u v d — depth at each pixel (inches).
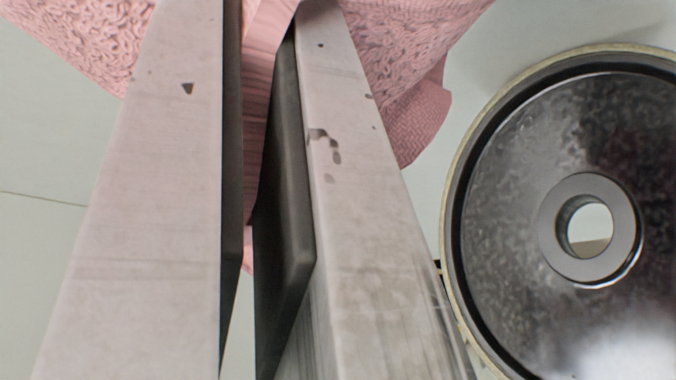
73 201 19.92
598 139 9.78
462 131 13.97
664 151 9.05
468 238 11.20
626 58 9.34
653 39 9.79
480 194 11.17
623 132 9.52
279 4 2.04
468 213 11.29
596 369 9.24
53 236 19.51
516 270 10.43
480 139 11.08
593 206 22.77
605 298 9.31
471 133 11.11
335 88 2.01
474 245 11.09
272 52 2.12
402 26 2.55
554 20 9.11
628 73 9.60
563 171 10.11
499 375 9.96
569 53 9.98
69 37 2.73
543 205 9.97
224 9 2.15
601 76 9.91
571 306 9.66
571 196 9.66
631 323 9.00
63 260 19.68
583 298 9.55
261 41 2.09
